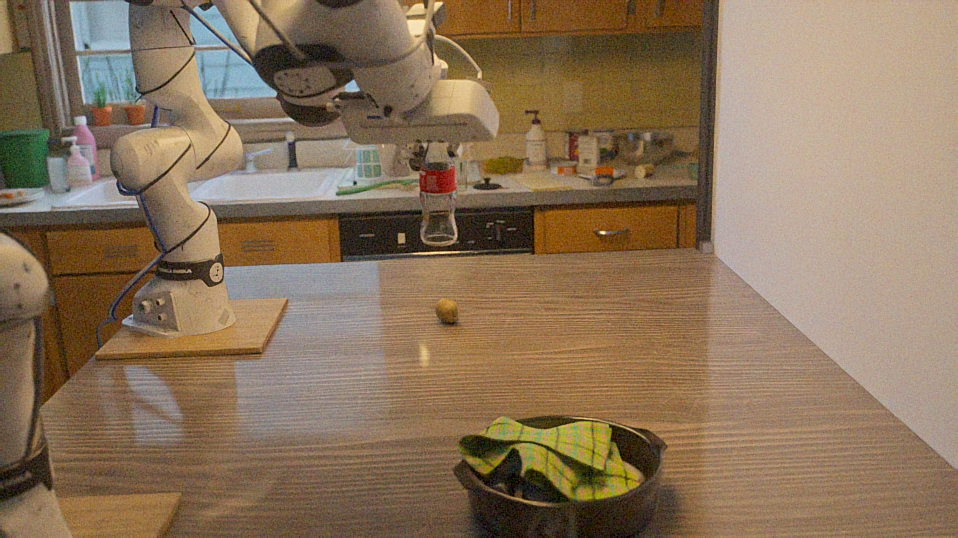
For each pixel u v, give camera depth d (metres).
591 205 2.884
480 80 1.404
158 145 1.641
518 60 3.347
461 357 1.624
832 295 1.546
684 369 1.537
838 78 1.488
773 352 1.598
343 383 1.527
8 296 0.849
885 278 1.354
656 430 1.320
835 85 1.501
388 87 1.057
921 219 1.243
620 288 1.990
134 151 1.616
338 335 1.757
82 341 2.911
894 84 1.303
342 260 2.942
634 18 3.012
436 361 1.609
